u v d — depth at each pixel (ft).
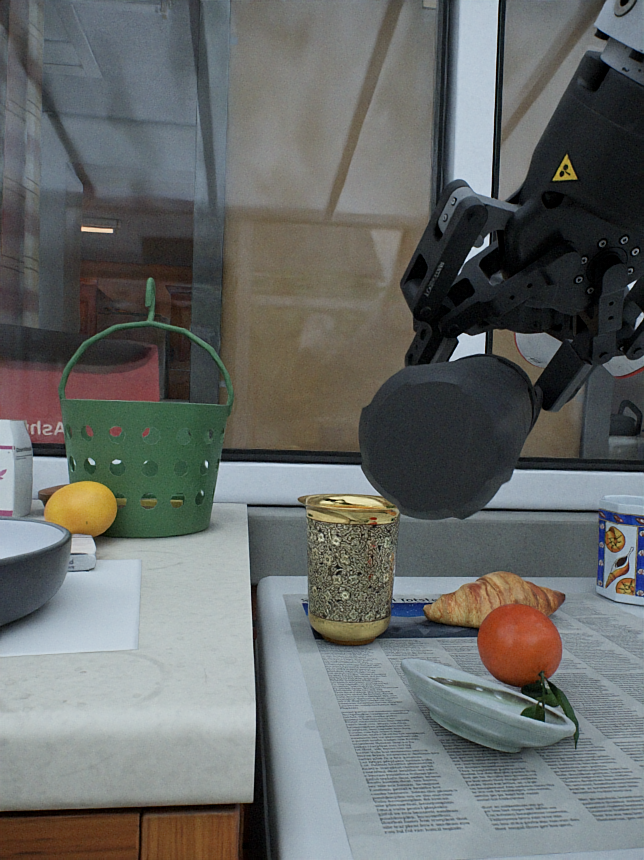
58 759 0.817
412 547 2.843
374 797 1.005
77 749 0.819
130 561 1.660
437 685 1.080
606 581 2.198
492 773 1.085
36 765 0.814
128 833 0.860
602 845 0.907
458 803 0.996
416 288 1.001
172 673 0.967
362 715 1.280
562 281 0.998
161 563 1.656
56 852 0.849
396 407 0.642
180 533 2.021
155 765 0.832
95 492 1.805
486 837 0.917
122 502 2.111
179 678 0.950
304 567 2.787
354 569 1.617
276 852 0.948
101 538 1.944
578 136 0.838
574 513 3.137
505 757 1.138
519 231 0.924
